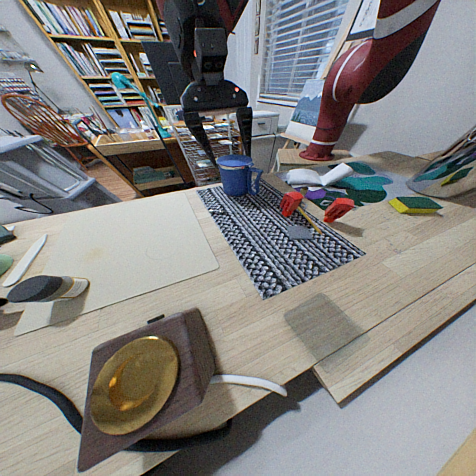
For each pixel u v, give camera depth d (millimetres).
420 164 489
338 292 196
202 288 201
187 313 143
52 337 163
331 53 1047
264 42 1464
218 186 393
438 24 672
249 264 225
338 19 995
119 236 267
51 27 1471
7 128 1553
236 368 145
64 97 1999
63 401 127
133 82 2076
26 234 274
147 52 784
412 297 191
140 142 852
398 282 205
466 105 707
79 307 183
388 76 349
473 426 93
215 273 216
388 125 973
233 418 174
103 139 947
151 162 1263
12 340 161
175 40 194
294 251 242
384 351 153
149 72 2065
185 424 121
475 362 128
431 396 117
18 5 1415
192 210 319
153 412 90
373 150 1108
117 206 331
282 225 286
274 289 198
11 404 129
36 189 903
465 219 296
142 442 112
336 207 245
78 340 161
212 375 127
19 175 775
